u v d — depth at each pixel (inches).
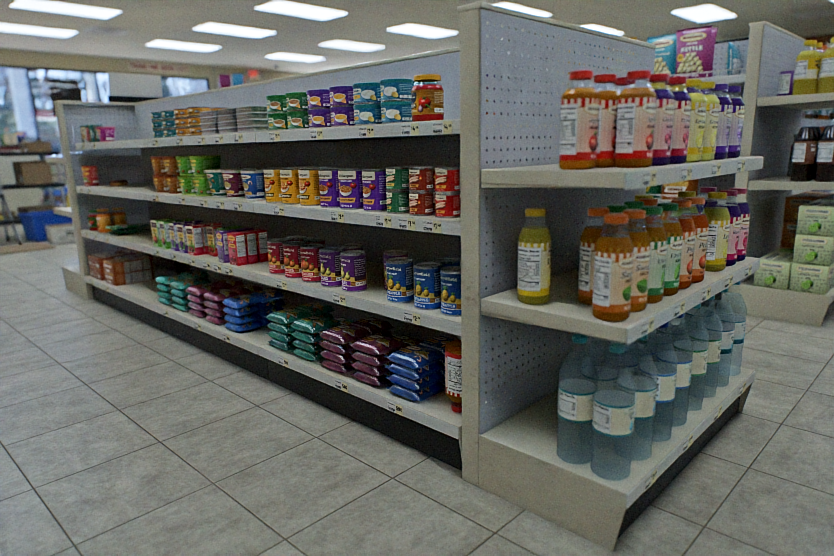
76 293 137.21
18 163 234.10
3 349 99.62
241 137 78.64
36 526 51.91
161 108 124.04
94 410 75.06
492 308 51.04
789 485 55.16
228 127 82.50
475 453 55.58
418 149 78.13
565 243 61.13
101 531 51.00
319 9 318.91
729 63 108.98
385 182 62.65
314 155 90.23
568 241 61.52
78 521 52.47
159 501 55.16
